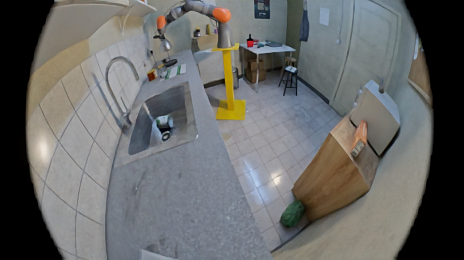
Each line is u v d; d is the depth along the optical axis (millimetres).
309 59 2053
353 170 380
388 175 143
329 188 569
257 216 957
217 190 326
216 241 229
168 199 307
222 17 1063
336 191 504
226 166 377
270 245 747
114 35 467
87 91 263
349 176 407
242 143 1553
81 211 104
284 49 1898
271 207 994
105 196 264
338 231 268
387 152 241
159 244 208
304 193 863
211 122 517
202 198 312
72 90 161
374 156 342
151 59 1318
